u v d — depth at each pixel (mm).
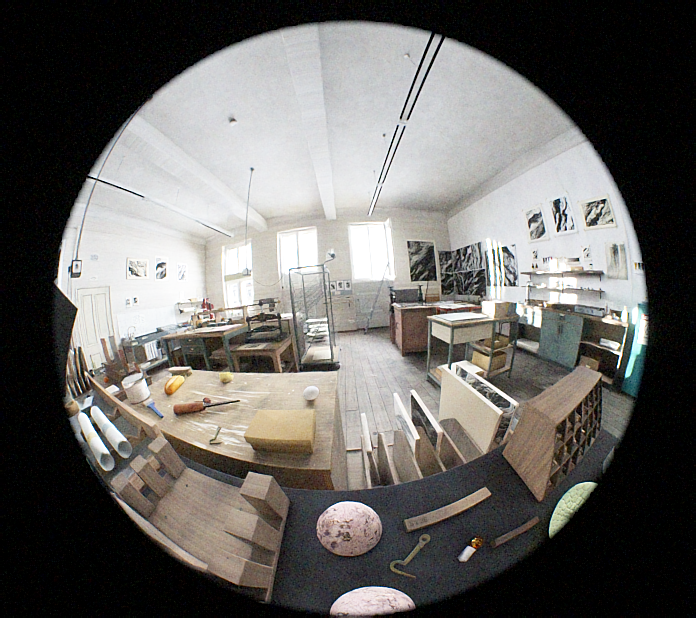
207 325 2465
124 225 1314
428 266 5211
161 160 760
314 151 1882
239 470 281
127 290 1792
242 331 2395
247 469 279
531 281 2189
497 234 2942
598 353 715
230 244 4938
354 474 648
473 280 4263
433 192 3578
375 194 3075
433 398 1710
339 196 3940
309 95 808
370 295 5338
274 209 4098
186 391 501
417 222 4981
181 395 463
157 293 2816
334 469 346
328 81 714
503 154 1433
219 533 70
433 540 87
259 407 474
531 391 1221
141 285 2235
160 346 2806
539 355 1792
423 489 190
